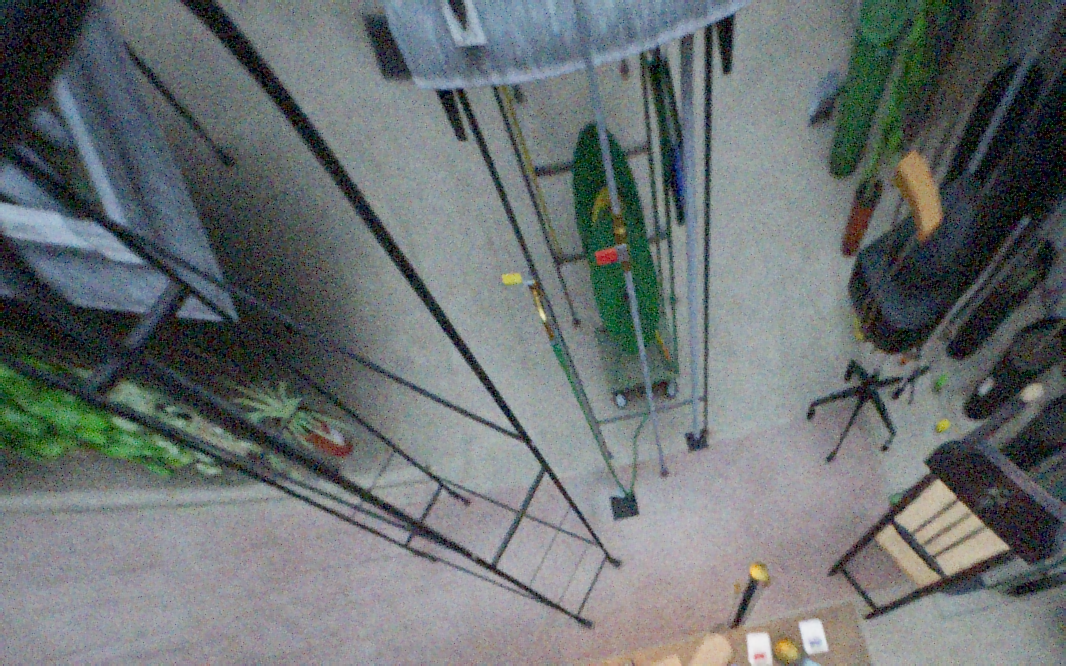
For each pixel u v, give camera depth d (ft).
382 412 6.054
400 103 6.803
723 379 6.038
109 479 5.845
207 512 5.769
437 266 6.445
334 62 6.866
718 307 6.252
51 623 5.509
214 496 5.698
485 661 5.294
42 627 5.500
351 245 6.481
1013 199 3.281
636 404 6.012
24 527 5.727
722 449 5.820
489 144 6.728
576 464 5.851
